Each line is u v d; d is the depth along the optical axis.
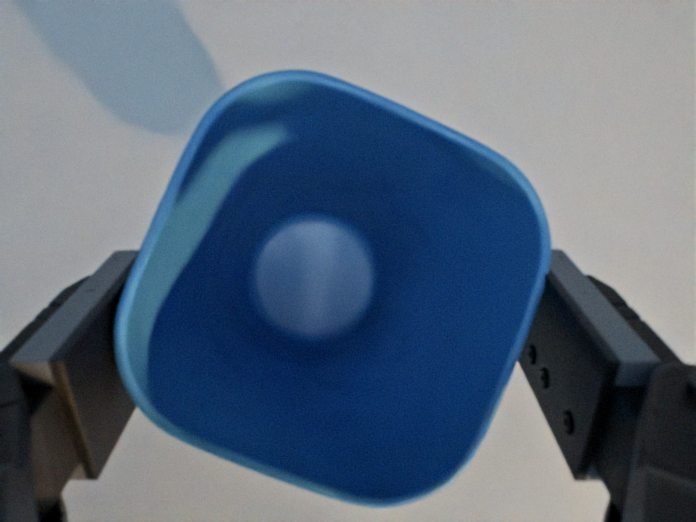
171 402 0.085
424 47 0.224
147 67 0.225
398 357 0.132
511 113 0.224
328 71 0.224
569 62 0.223
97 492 0.233
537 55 0.223
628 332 0.071
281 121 0.097
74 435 0.071
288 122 0.098
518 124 0.225
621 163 0.225
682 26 0.222
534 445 0.230
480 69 0.224
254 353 0.138
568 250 0.226
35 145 0.227
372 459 0.096
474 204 0.102
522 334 0.086
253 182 0.122
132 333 0.081
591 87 0.224
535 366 0.090
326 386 0.134
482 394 0.088
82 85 0.226
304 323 0.178
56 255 0.229
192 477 0.232
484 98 0.224
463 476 0.231
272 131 0.100
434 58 0.224
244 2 0.224
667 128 0.224
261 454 0.083
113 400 0.081
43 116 0.226
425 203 0.120
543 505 0.231
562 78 0.224
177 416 0.082
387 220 0.149
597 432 0.070
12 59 0.226
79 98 0.226
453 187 0.103
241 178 0.112
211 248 0.116
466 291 0.110
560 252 0.093
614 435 0.067
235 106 0.083
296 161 0.122
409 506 0.232
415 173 0.106
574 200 0.226
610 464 0.068
